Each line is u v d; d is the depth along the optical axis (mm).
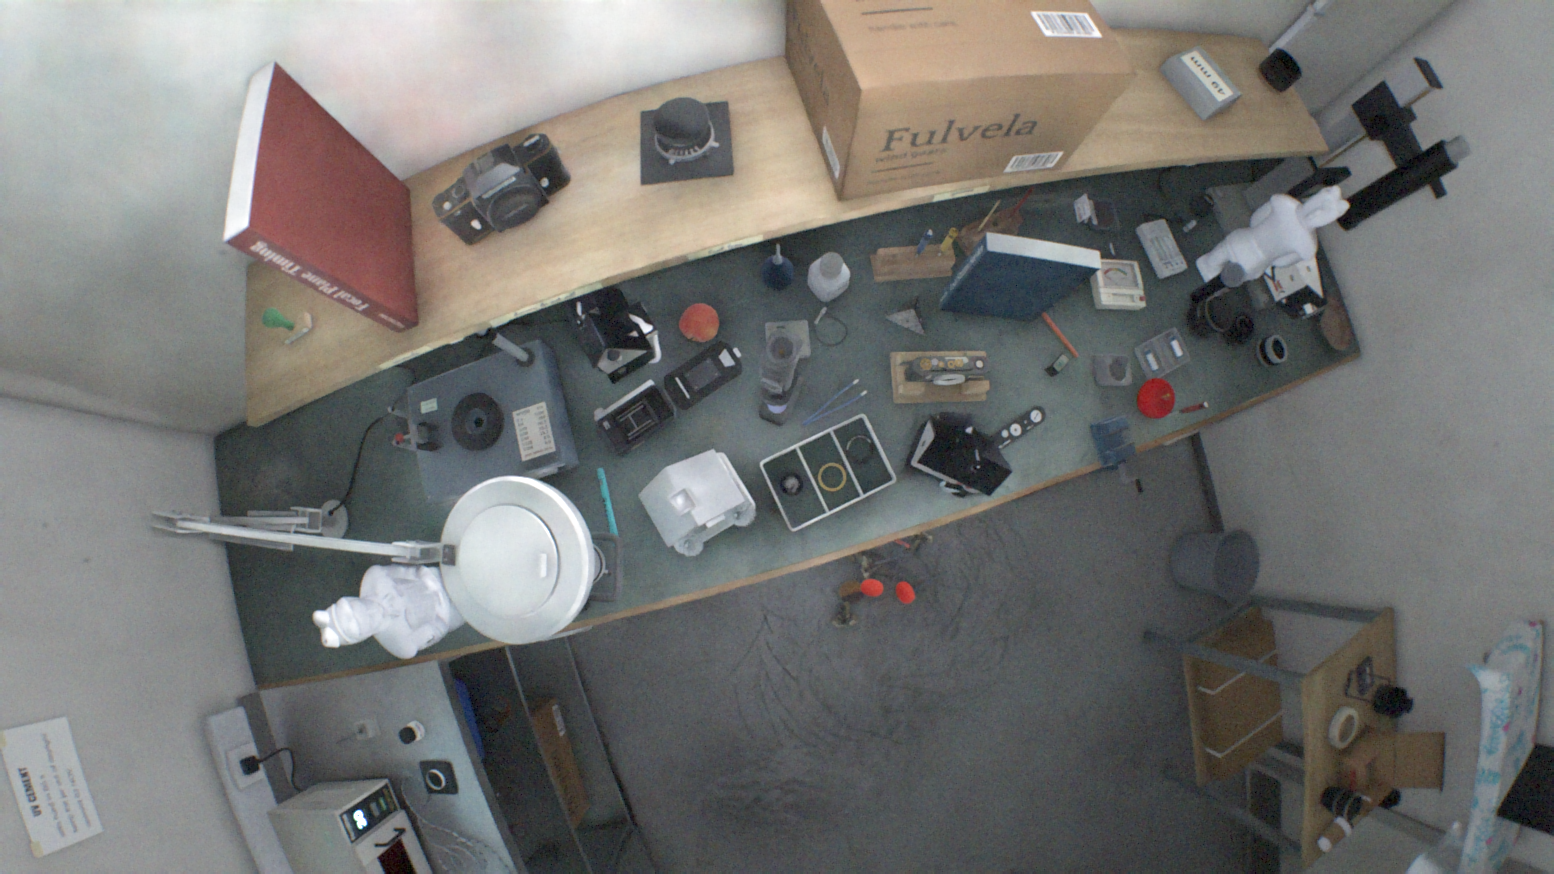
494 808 911
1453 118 527
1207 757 1475
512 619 598
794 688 1748
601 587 949
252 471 975
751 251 1021
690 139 503
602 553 945
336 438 983
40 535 472
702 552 956
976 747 1715
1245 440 1545
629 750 1721
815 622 1774
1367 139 778
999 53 393
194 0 228
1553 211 365
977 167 542
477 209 505
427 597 744
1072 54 395
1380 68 654
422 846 878
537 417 899
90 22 170
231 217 296
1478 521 690
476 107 523
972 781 1699
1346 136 675
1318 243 1037
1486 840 421
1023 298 901
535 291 555
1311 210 685
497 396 904
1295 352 999
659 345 1000
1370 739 881
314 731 906
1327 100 822
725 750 1722
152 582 719
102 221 347
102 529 621
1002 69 391
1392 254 824
